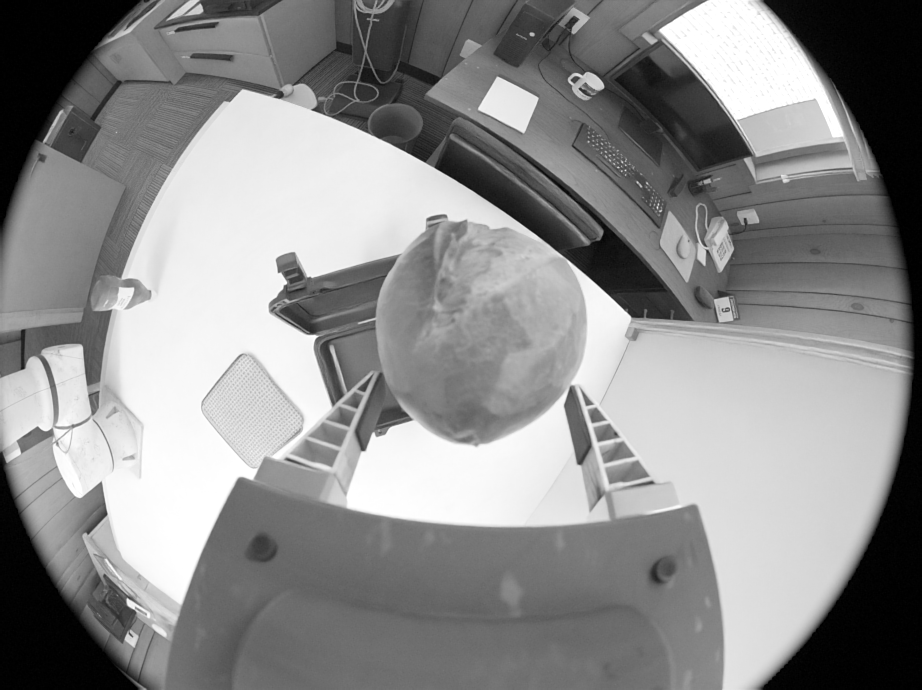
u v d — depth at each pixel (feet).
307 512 0.171
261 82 3.221
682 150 2.422
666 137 2.805
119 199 2.784
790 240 2.133
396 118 3.764
